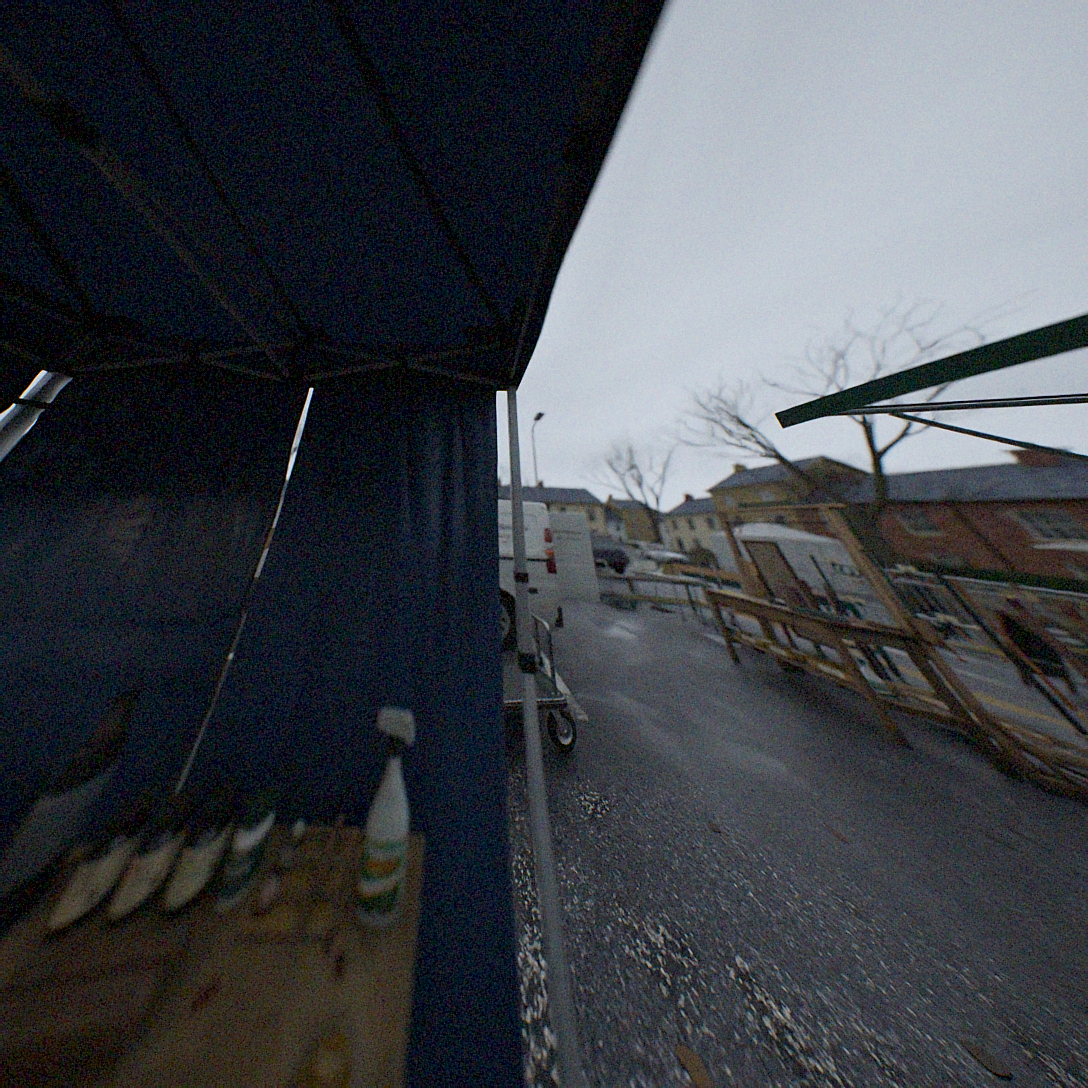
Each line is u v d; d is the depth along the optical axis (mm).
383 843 496
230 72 653
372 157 738
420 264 916
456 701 700
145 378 1141
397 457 963
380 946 461
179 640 795
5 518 945
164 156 751
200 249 910
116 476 984
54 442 1043
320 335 1177
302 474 951
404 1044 410
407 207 808
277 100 673
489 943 588
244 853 514
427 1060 558
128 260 983
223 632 794
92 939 481
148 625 812
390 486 923
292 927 475
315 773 668
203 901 513
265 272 950
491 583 798
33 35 682
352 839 563
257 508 932
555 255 651
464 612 772
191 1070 405
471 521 868
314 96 673
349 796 652
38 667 801
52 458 1016
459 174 703
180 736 719
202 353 1149
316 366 1151
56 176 846
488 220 764
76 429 1062
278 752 691
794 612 2751
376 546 850
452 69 569
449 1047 557
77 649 807
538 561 3119
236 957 462
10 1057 426
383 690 713
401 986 435
